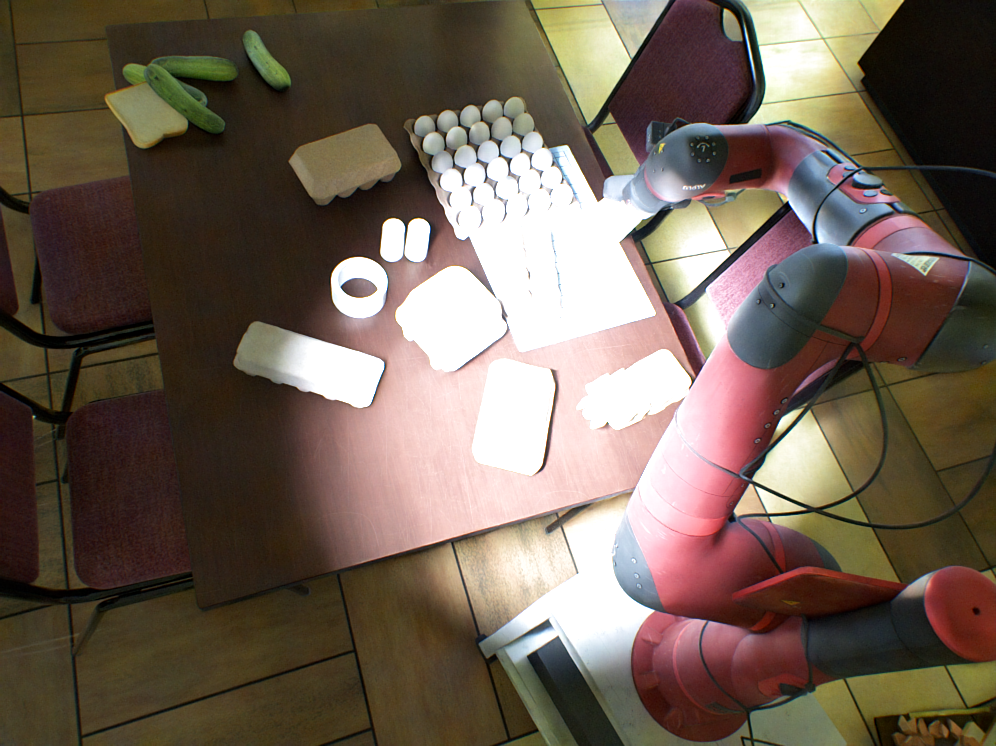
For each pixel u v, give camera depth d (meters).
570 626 1.201
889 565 2.173
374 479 1.252
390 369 1.345
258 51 1.564
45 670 1.705
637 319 1.484
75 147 2.322
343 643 1.833
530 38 1.784
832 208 0.855
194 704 1.724
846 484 2.265
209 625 1.800
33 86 2.393
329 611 1.859
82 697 1.694
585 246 1.539
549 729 1.636
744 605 0.840
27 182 2.240
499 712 1.825
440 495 1.259
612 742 1.539
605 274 1.517
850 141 2.936
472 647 1.879
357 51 1.671
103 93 2.428
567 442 1.342
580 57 2.886
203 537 1.166
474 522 1.249
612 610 1.224
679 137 0.983
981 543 2.256
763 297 0.690
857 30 3.249
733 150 0.984
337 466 1.251
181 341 1.301
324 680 1.790
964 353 0.677
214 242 1.398
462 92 1.671
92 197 1.712
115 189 1.732
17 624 1.735
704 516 0.811
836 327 0.654
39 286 2.021
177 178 1.445
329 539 1.197
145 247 1.369
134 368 2.046
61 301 1.595
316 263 1.415
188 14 2.638
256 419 1.263
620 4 3.062
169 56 1.523
